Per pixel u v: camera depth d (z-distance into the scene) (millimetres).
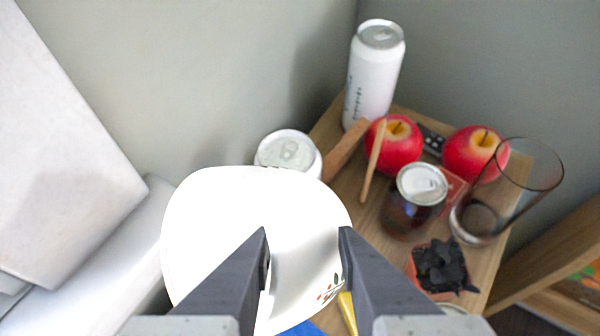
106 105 261
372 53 420
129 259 284
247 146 482
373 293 95
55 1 201
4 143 192
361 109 494
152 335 73
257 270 120
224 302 91
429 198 385
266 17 387
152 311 456
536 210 720
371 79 446
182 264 174
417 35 580
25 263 237
